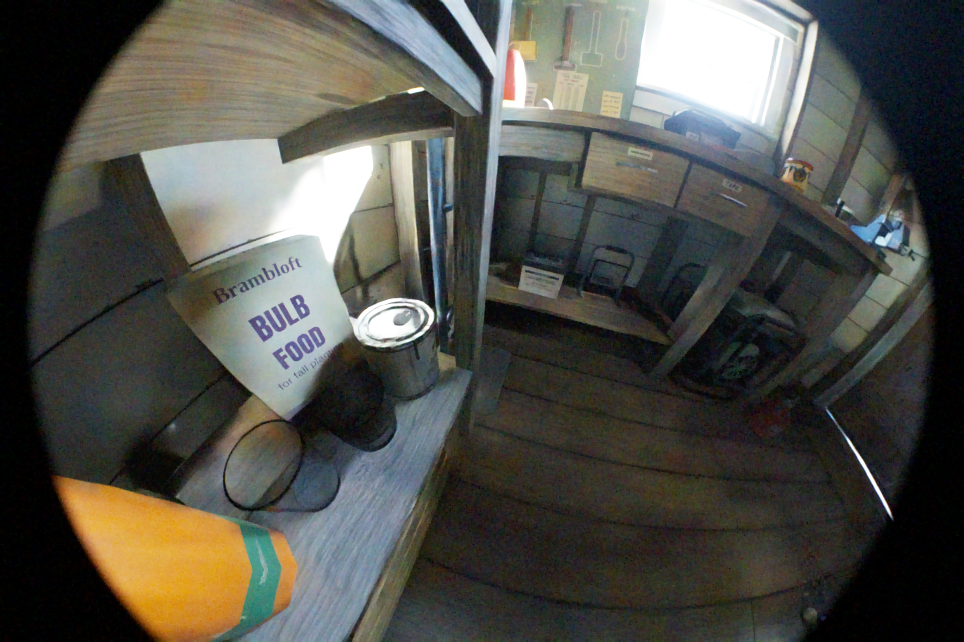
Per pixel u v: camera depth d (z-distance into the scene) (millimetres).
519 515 421
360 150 410
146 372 131
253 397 255
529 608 254
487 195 184
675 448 540
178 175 123
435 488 362
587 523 397
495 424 628
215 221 197
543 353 910
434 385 322
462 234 212
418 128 155
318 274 208
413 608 244
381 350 224
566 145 467
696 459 496
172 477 119
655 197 437
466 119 142
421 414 282
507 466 524
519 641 200
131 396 107
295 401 222
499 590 286
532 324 1086
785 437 473
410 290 797
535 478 497
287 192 296
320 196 367
